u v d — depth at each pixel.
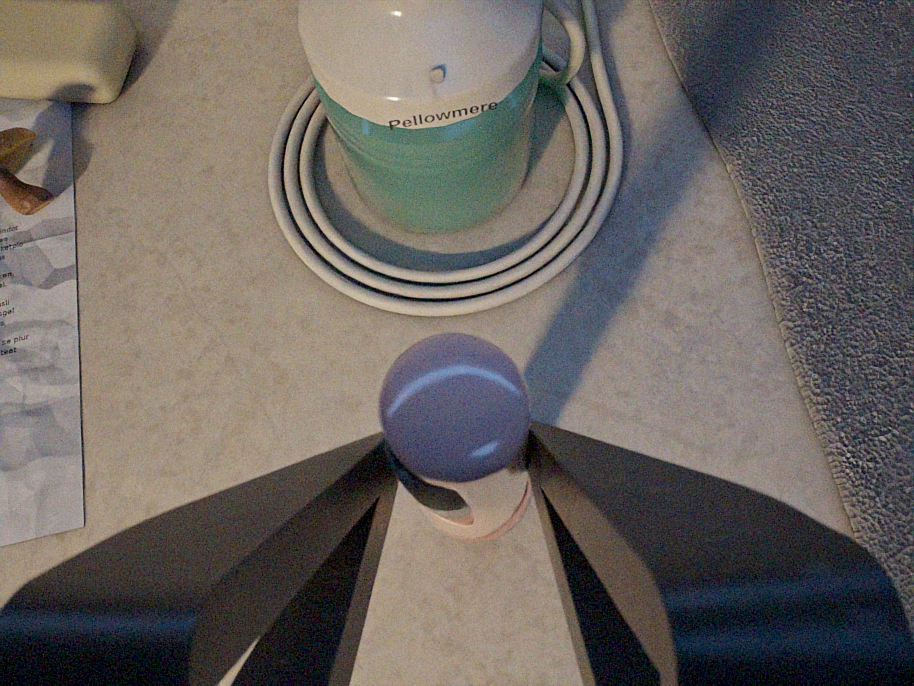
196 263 0.306
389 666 0.244
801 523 0.061
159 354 0.292
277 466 0.272
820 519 0.252
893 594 0.051
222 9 0.358
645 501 0.072
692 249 0.293
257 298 0.298
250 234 0.310
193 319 0.297
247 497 0.084
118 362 0.292
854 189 0.292
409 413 0.082
